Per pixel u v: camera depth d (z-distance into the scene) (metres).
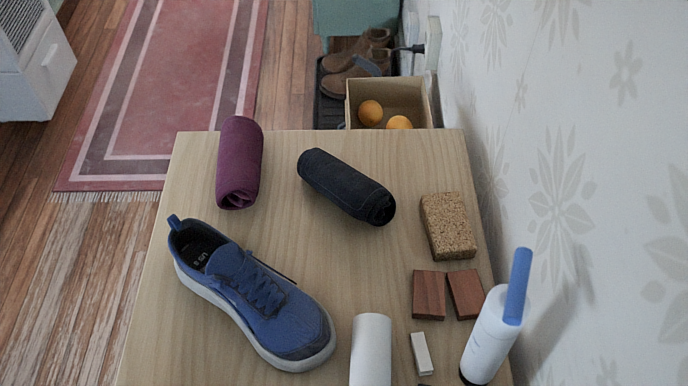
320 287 0.799
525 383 0.731
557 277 0.616
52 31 2.039
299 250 0.838
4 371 1.497
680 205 0.388
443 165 0.942
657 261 0.418
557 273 0.616
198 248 0.806
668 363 0.405
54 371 1.496
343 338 0.751
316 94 2.146
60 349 1.534
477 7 0.969
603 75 0.501
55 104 2.055
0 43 1.756
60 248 1.739
